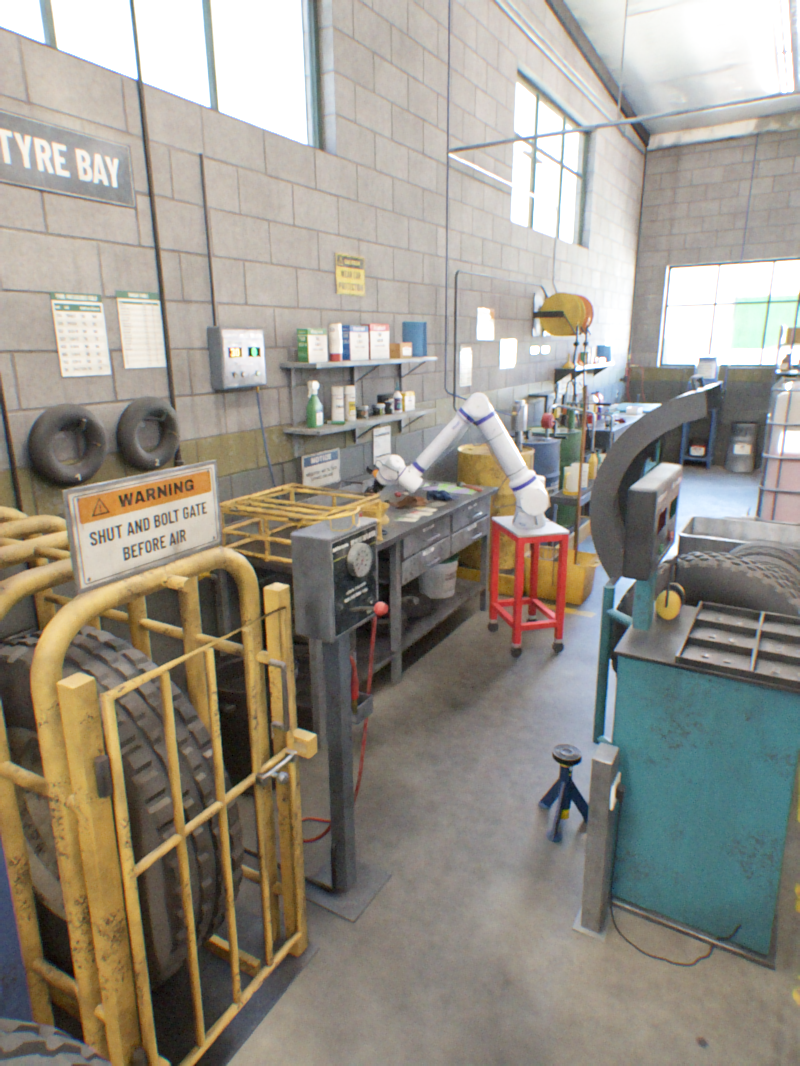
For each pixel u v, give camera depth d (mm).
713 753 2051
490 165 5467
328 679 2194
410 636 3957
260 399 3519
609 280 8880
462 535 4275
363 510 3804
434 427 5218
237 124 3164
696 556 2614
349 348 3880
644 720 2135
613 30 6702
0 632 2502
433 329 5007
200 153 2961
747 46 6989
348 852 2357
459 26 4776
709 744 2050
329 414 4045
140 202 2776
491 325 5868
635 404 9597
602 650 2606
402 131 4333
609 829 2149
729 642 2160
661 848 2208
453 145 4916
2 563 1769
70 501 1399
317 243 3761
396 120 4261
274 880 2147
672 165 9605
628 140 8786
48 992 1783
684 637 2138
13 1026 969
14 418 2447
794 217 9057
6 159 2314
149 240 2833
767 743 1966
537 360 6968
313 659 3115
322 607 2002
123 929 1514
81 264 2591
